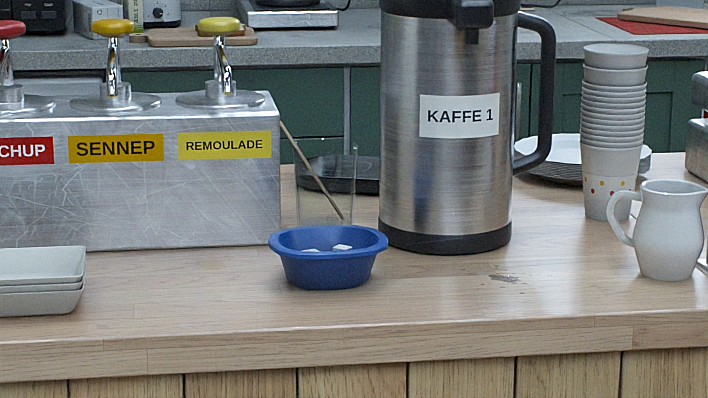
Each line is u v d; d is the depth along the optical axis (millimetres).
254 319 1298
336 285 1376
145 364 1265
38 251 1375
